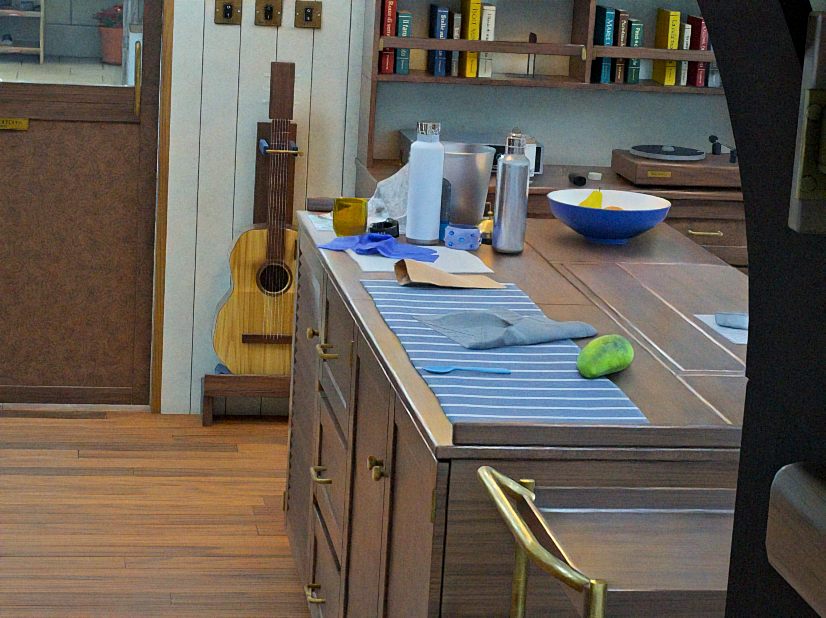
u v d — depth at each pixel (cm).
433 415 322.3
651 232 497.5
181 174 627.5
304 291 484.0
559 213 475.8
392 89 630.6
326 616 435.1
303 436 479.2
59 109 623.0
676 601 258.5
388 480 352.5
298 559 482.6
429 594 311.7
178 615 475.6
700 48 625.9
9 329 635.7
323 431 447.1
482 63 617.4
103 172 629.8
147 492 564.1
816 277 79.9
